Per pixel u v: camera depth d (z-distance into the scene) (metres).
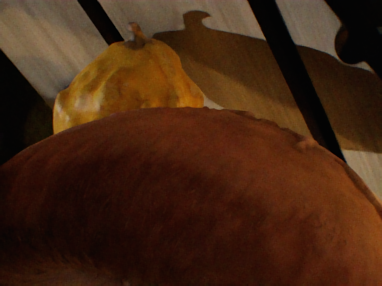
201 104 0.360
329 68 0.342
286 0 0.315
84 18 0.378
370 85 0.341
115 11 0.363
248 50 0.352
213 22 0.344
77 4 0.371
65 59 0.417
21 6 0.390
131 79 0.339
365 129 0.370
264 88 0.372
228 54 0.360
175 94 0.342
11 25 0.408
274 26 0.339
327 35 0.324
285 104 0.377
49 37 0.404
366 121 0.365
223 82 0.380
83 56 0.408
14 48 0.427
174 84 0.343
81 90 0.343
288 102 0.375
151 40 0.354
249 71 0.365
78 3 0.370
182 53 0.372
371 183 0.409
